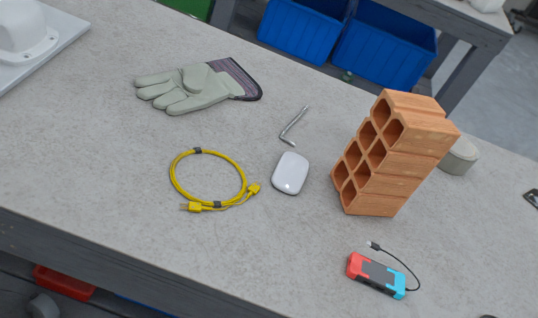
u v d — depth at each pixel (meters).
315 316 0.654
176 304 0.683
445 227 0.897
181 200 0.725
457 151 1.094
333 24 2.327
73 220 0.636
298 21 2.356
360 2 2.684
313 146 0.944
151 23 1.081
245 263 0.679
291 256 0.717
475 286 0.807
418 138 0.717
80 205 0.657
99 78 0.873
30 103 0.768
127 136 0.787
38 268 1.130
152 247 0.646
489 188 1.052
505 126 3.417
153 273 0.648
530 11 5.149
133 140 0.785
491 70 4.171
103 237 0.632
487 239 0.914
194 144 0.829
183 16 1.157
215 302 0.660
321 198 0.838
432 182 0.993
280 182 0.812
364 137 0.820
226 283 0.644
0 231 0.658
